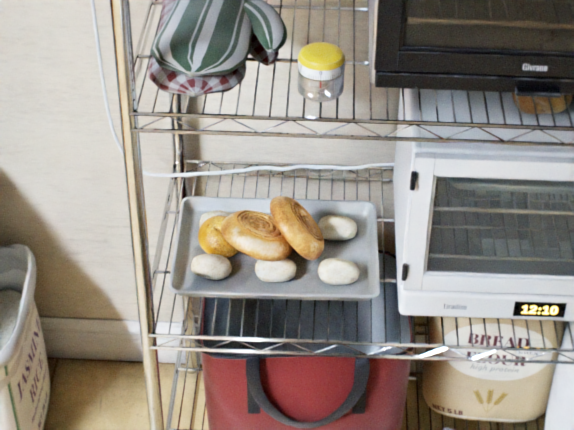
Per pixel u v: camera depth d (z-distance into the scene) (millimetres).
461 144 1667
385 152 2158
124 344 2475
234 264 1937
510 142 1564
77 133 2164
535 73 1541
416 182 1672
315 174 2197
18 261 2277
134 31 2027
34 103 2128
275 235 1891
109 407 2403
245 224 1888
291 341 1808
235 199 2036
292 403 1976
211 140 2160
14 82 2102
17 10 2011
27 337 2201
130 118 1569
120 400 2418
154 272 1927
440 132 1689
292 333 2293
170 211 2049
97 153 2190
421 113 1566
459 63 1538
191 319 2381
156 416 1929
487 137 1681
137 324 2449
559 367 2036
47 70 2083
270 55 1630
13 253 2266
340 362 1945
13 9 2010
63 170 2218
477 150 1657
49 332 2470
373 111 2105
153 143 2170
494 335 2042
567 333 2026
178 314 2433
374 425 2026
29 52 2062
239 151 2173
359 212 2038
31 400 2226
